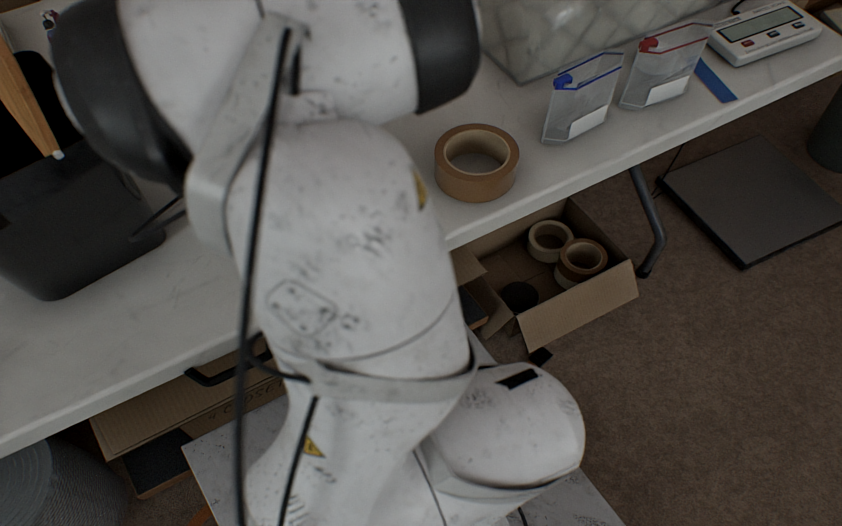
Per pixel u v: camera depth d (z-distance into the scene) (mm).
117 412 953
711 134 1890
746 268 1633
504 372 509
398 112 374
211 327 793
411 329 346
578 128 912
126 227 788
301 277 315
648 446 1433
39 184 663
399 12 333
